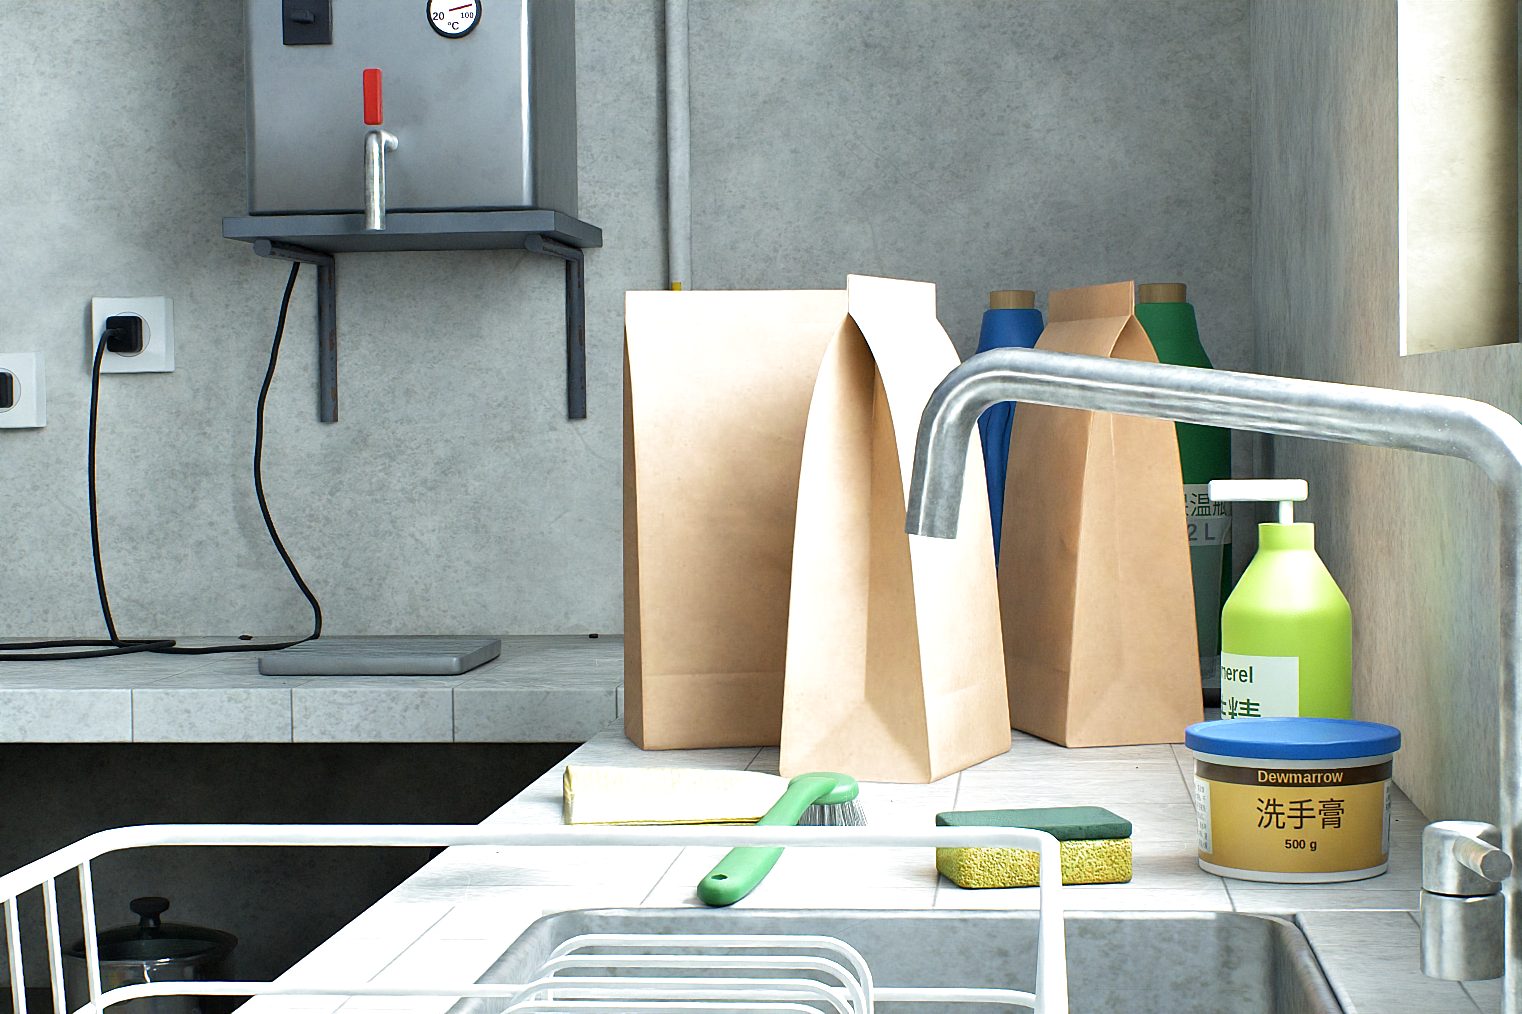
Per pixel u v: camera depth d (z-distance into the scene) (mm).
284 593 3048
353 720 2476
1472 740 1463
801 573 1842
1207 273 2930
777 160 2972
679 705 2005
